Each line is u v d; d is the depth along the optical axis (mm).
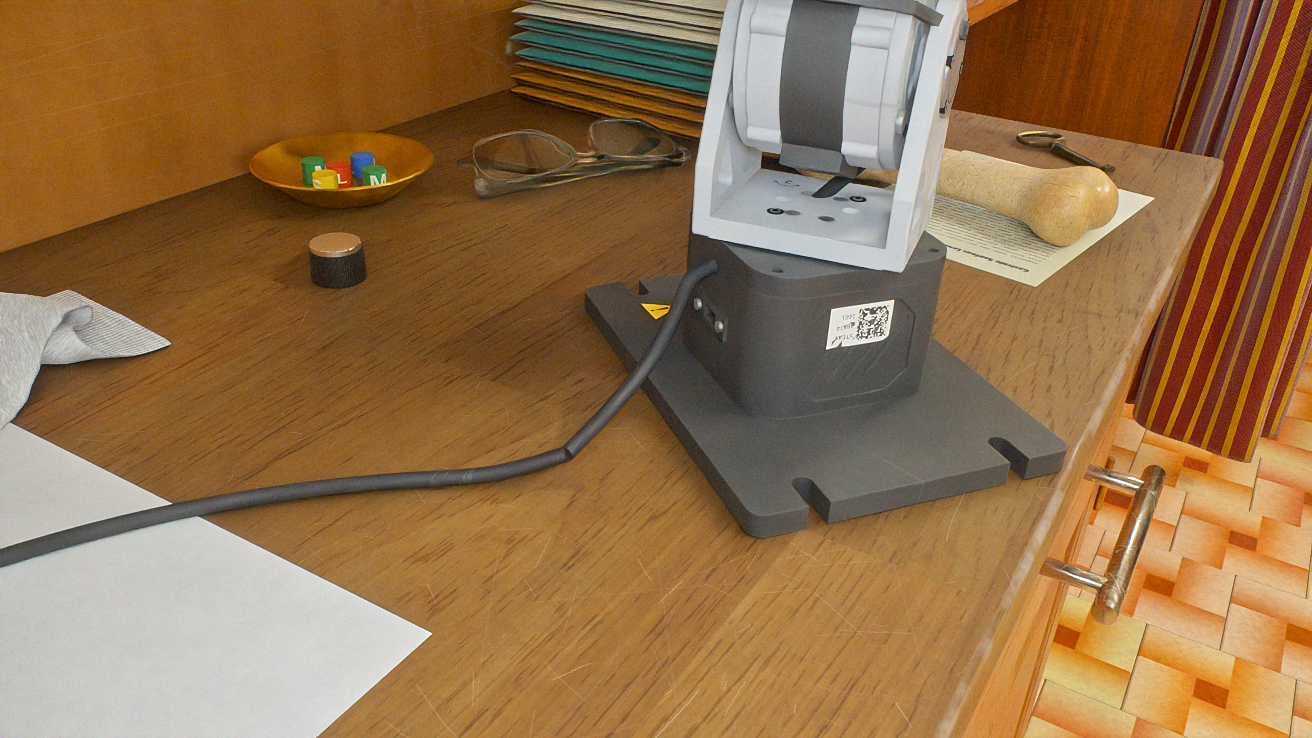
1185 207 633
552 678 288
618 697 283
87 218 547
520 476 368
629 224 575
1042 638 802
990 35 1670
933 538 347
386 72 696
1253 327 1592
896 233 360
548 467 359
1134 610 1598
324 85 655
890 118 347
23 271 494
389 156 625
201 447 376
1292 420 2102
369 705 277
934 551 342
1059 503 370
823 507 352
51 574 315
